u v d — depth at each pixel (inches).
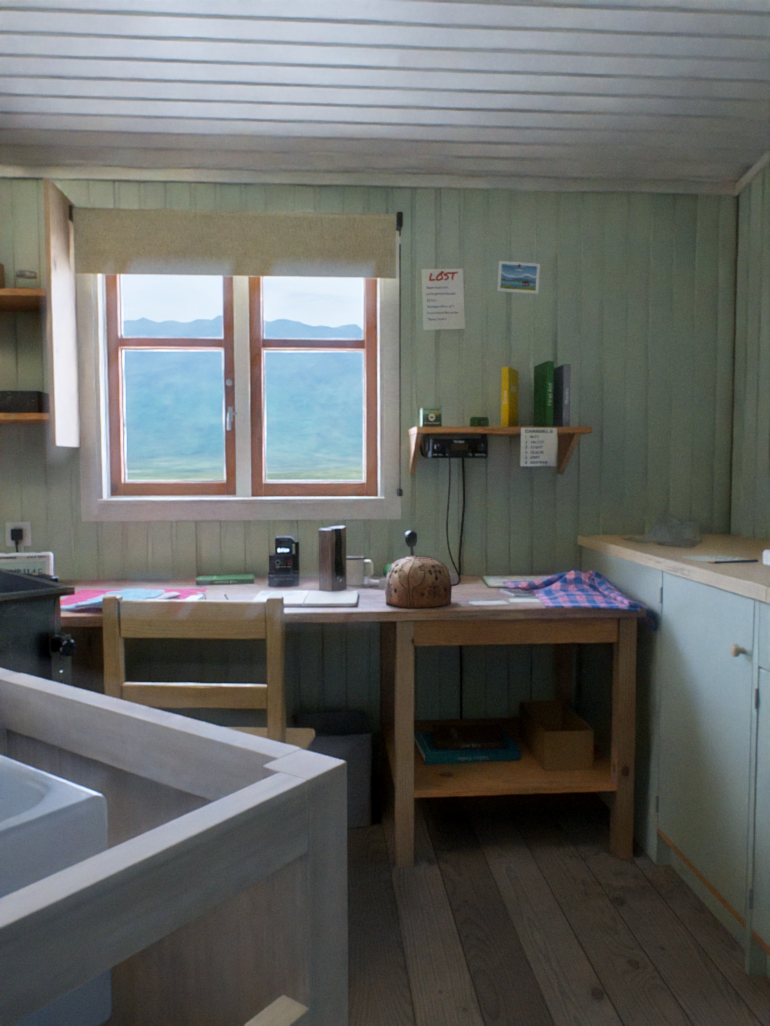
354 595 93.09
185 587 102.95
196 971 31.18
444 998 67.53
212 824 22.42
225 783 29.16
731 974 70.61
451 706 116.06
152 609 66.88
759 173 108.54
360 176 109.76
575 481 115.59
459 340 113.04
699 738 79.31
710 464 116.94
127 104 94.37
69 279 105.05
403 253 111.40
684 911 80.58
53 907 18.45
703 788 78.55
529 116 97.92
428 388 112.87
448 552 114.58
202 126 98.86
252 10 79.97
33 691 36.29
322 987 26.58
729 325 115.54
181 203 108.74
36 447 109.37
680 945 74.89
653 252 114.03
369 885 85.73
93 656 97.89
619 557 98.97
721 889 75.13
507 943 75.27
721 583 73.50
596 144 104.61
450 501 114.13
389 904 82.01
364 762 98.82
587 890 84.61
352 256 108.30
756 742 68.96
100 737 33.49
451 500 114.13
